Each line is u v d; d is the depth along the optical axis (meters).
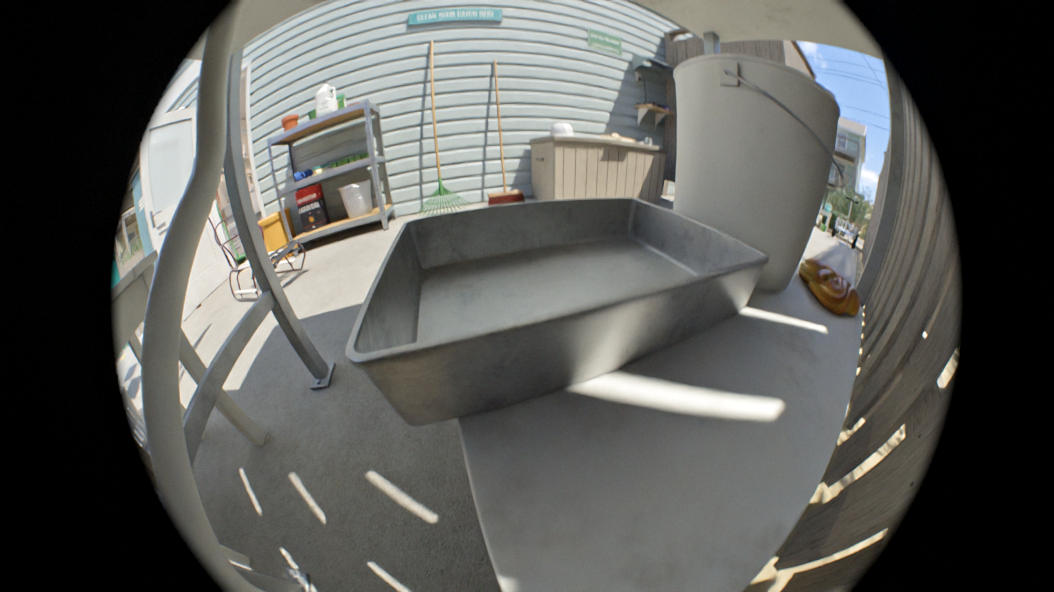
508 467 0.114
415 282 0.257
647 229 0.357
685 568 0.057
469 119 1.690
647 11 1.321
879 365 0.200
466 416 0.141
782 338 0.179
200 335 0.521
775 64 0.099
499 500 0.099
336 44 0.824
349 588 0.125
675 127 2.072
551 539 0.081
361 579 0.149
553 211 0.338
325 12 0.541
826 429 0.086
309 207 1.326
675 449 0.115
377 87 1.237
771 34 0.170
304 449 0.315
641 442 0.122
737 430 0.115
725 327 0.202
